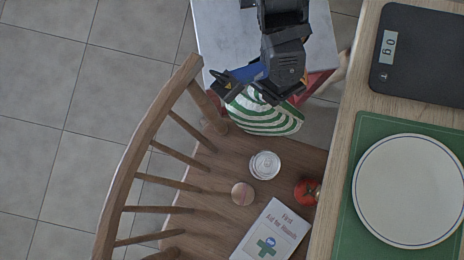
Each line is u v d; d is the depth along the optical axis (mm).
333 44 1038
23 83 1653
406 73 876
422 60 878
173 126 1639
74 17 1675
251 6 1039
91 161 1628
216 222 1165
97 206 1614
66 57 1662
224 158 1179
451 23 884
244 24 1042
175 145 1633
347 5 1679
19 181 1622
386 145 861
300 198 1124
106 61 1660
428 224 854
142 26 1672
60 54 1663
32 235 1606
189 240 1161
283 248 1141
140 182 1622
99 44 1666
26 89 1651
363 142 876
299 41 748
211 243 1160
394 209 859
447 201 857
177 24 1672
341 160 879
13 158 1629
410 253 858
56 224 1609
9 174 1624
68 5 1679
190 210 1142
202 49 1037
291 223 1147
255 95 983
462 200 850
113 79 1654
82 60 1661
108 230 743
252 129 1087
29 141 1635
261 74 836
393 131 878
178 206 1070
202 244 1160
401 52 880
